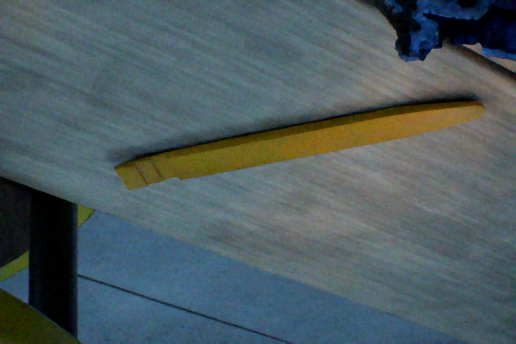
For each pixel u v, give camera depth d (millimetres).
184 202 526
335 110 482
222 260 2361
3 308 535
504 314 622
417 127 485
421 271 583
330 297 2498
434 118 481
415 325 2614
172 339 2599
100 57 449
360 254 568
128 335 2574
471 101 477
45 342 553
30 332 545
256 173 512
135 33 440
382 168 515
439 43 426
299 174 515
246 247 557
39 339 549
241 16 436
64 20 433
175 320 2535
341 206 535
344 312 2550
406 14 397
